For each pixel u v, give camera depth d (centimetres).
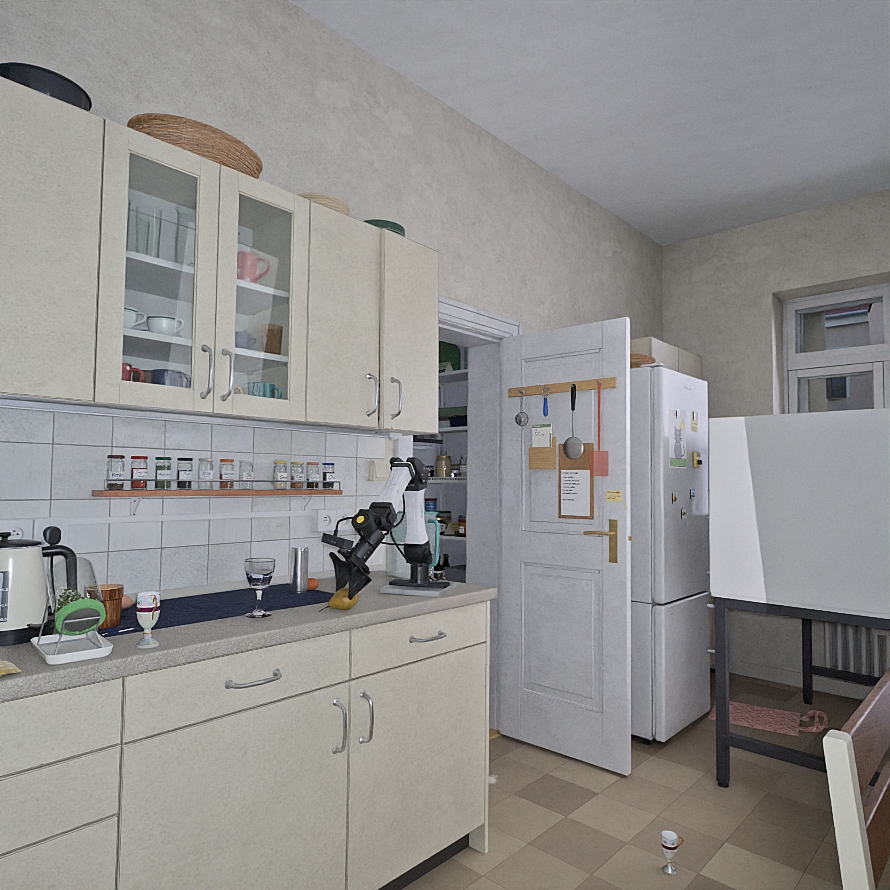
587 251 390.9
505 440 319.4
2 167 138.0
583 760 283.7
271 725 156.2
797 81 277.6
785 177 364.4
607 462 282.3
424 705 195.4
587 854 215.6
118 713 130.2
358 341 210.6
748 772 278.4
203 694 143.6
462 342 330.5
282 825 157.8
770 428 256.2
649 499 307.8
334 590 211.8
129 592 186.9
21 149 140.7
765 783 268.3
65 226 146.8
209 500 206.1
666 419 308.3
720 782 265.1
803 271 406.5
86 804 125.4
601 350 286.9
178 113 202.2
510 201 333.0
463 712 208.7
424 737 195.1
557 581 297.0
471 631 212.6
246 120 220.0
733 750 301.2
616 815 241.1
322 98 244.3
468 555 337.1
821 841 225.1
